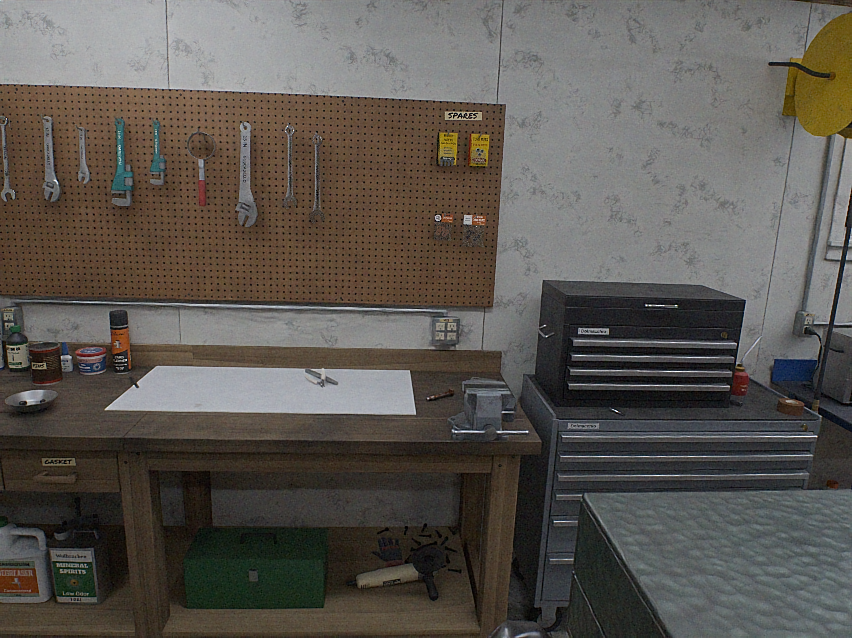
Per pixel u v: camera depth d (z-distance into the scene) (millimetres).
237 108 2194
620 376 2144
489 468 1912
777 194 2439
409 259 2366
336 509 2615
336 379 2327
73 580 2033
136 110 2170
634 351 2126
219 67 2181
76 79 2153
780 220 2465
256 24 2157
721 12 2261
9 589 2026
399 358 2461
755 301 2537
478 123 2268
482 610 2028
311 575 2073
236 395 2113
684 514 272
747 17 2272
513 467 1913
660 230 2438
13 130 2153
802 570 232
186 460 1833
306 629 2005
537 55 2251
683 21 2259
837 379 2337
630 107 2319
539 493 2191
